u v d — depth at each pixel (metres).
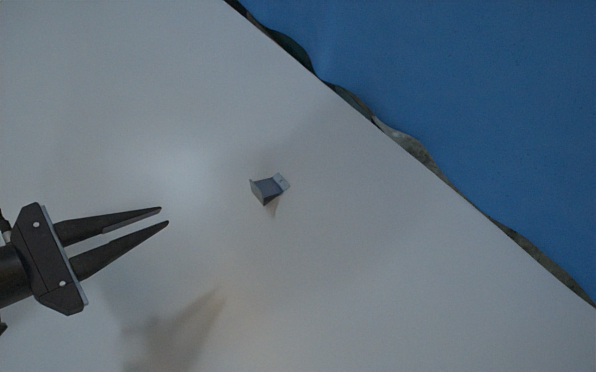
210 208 0.691
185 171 0.718
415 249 0.674
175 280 0.639
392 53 0.628
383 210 0.701
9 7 0.863
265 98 0.789
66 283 0.375
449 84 0.589
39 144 0.730
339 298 0.637
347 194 0.711
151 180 0.709
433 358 0.604
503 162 0.583
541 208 0.591
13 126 0.744
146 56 0.821
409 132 0.757
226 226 0.679
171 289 0.633
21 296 0.357
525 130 0.511
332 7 0.630
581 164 0.474
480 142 0.600
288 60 0.829
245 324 0.616
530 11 0.414
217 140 0.746
